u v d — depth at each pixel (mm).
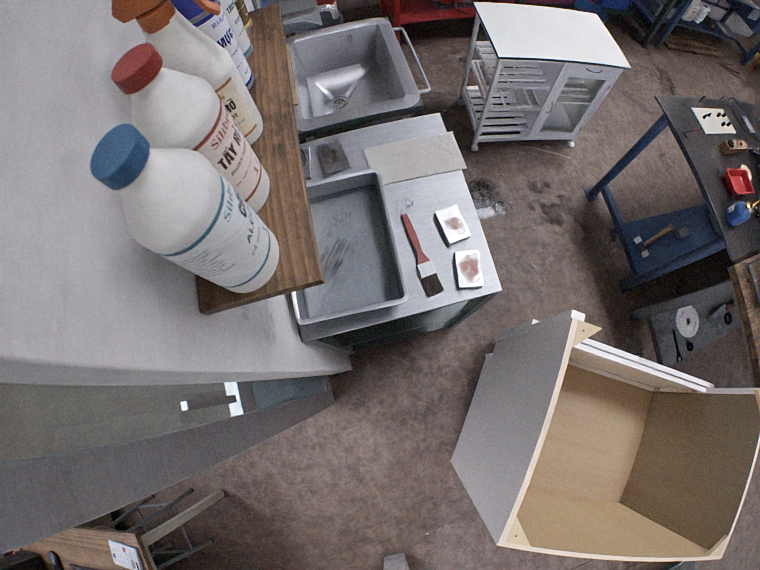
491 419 1219
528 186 1866
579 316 837
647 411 1470
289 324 796
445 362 1678
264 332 616
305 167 930
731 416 924
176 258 255
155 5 207
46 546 750
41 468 184
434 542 1495
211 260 282
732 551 1371
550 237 1807
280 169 428
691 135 1038
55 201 179
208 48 285
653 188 1886
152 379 331
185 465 420
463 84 1804
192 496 1518
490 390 1381
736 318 1551
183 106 235
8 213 131
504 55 1202
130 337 253
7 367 131
